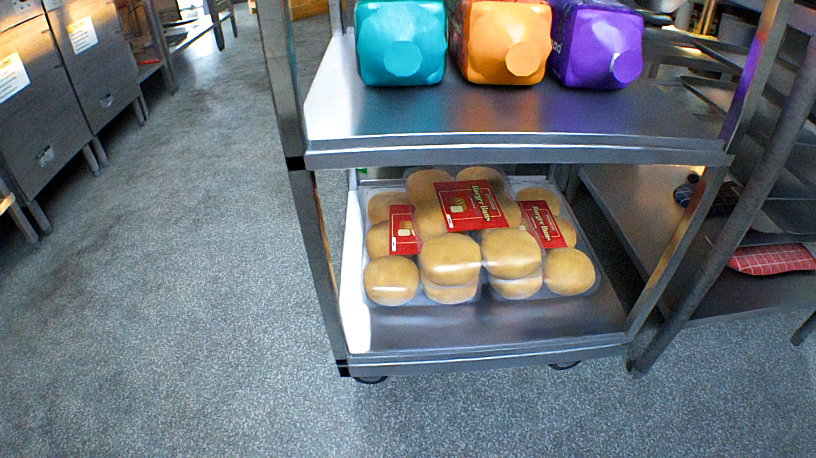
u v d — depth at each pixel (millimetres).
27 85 1013
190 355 848
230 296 979
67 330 889
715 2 1990
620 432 686
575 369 800
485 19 439
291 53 331
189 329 902
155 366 823
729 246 499
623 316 690
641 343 833
